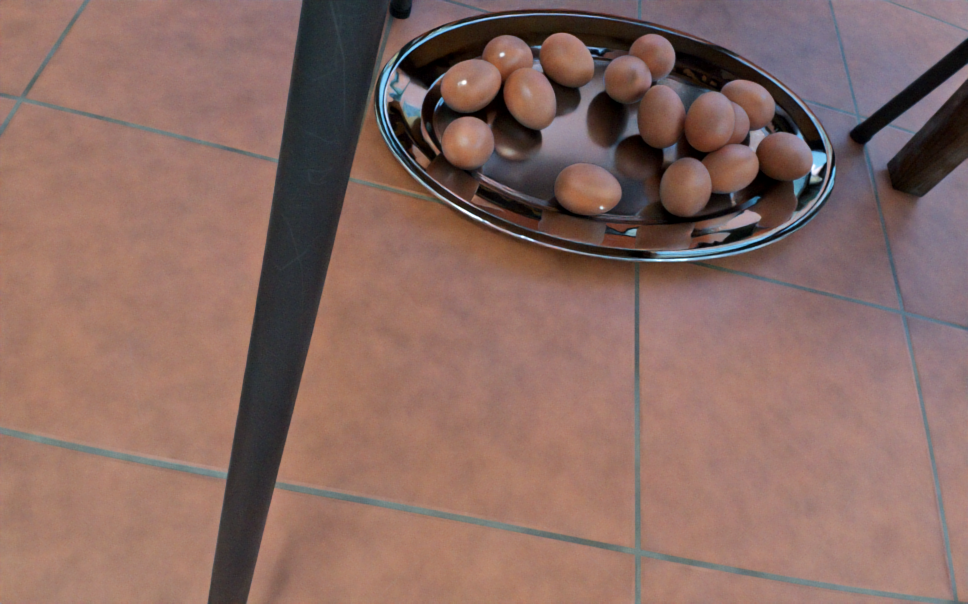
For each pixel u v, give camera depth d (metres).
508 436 0.498
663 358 0.561
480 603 0.439
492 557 0.455
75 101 0.560
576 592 0.456
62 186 0.519
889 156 0.757
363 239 0.555
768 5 0.851
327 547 0.436
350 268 0.539
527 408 0.513
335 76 0.162
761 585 0.485
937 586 0.514
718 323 0.592
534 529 0.470
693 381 0.557
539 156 0.642
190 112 0.579
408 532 0.451
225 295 0.505
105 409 0.448
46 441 0.430
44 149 0.532
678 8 0.806
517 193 0.613
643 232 0.609
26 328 0.462
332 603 0.421
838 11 0.882
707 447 0.530
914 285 0.666
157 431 0.448
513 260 0.577
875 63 0.842
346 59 0.159
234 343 0.488
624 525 0.485
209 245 0.522
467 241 0.577
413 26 0.692
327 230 0.193
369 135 0.610
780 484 0.528
